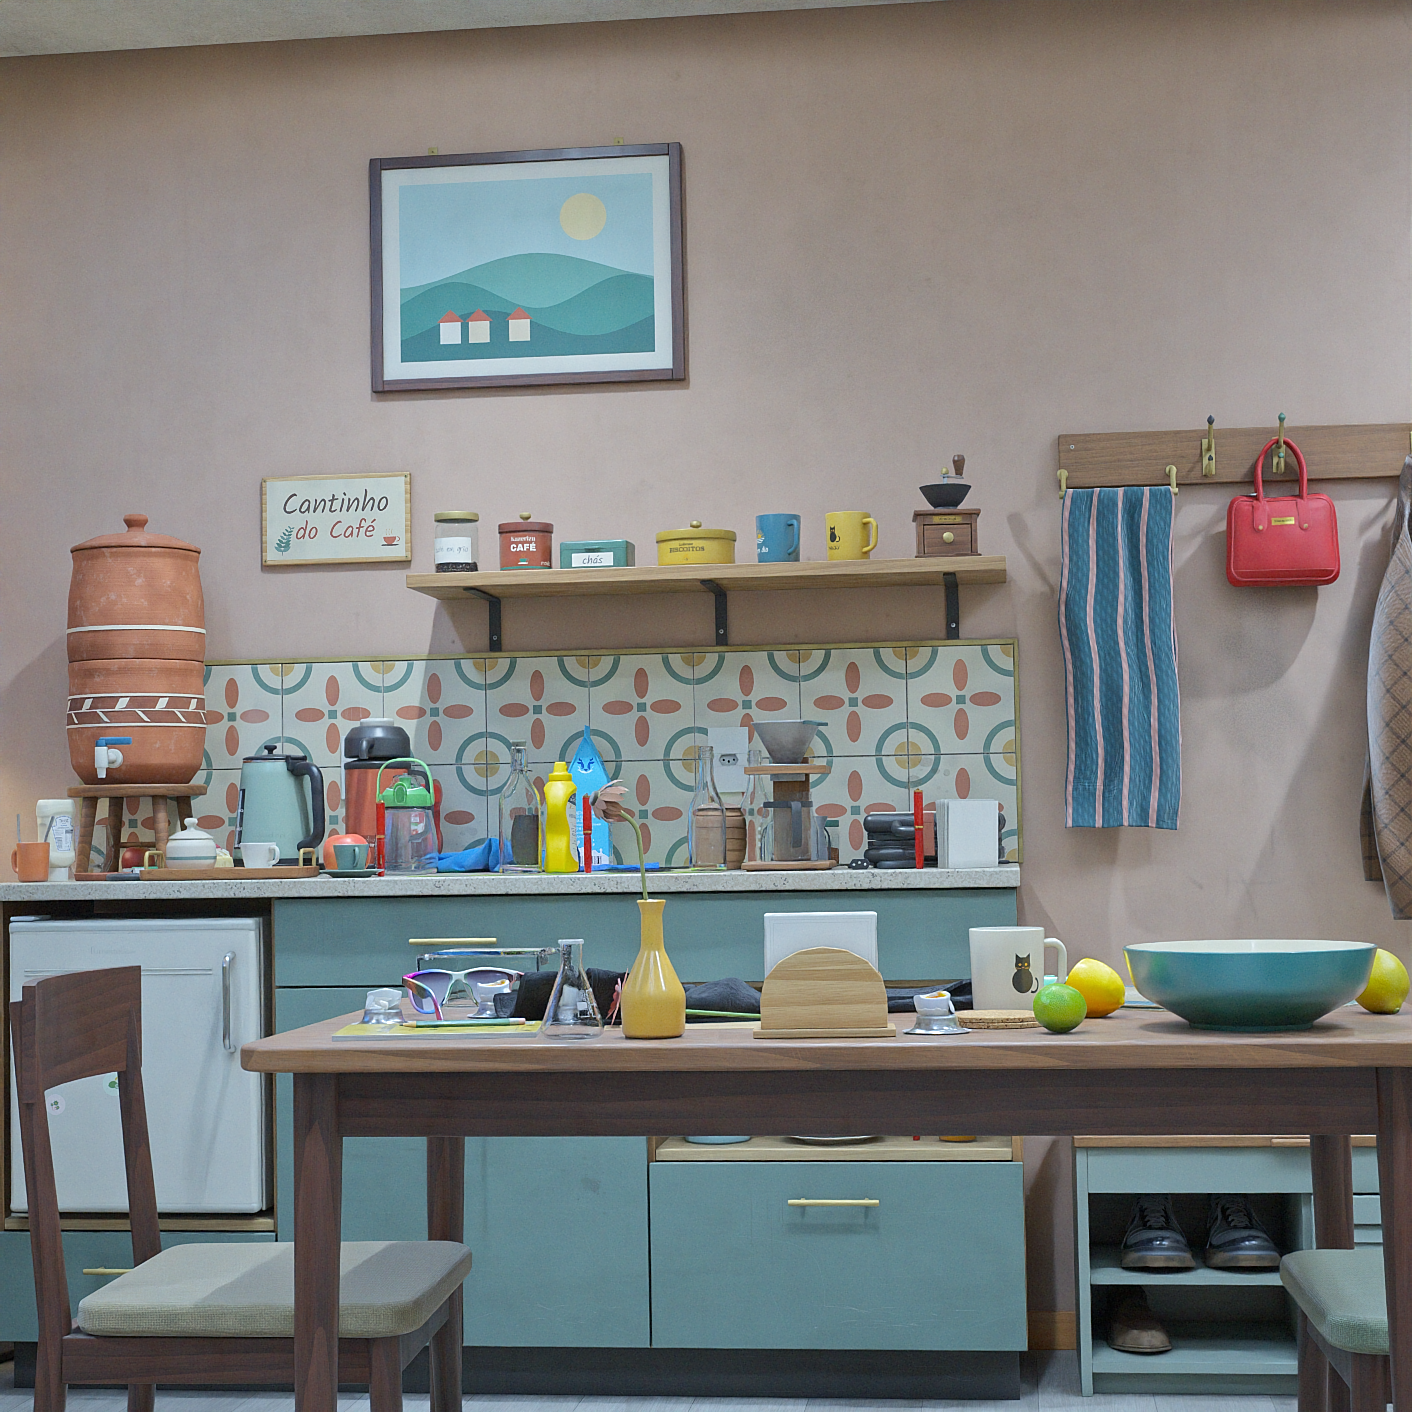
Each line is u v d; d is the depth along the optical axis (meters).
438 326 4.663
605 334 4.622
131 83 4.778
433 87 4.700
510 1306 4.103
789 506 4.575
